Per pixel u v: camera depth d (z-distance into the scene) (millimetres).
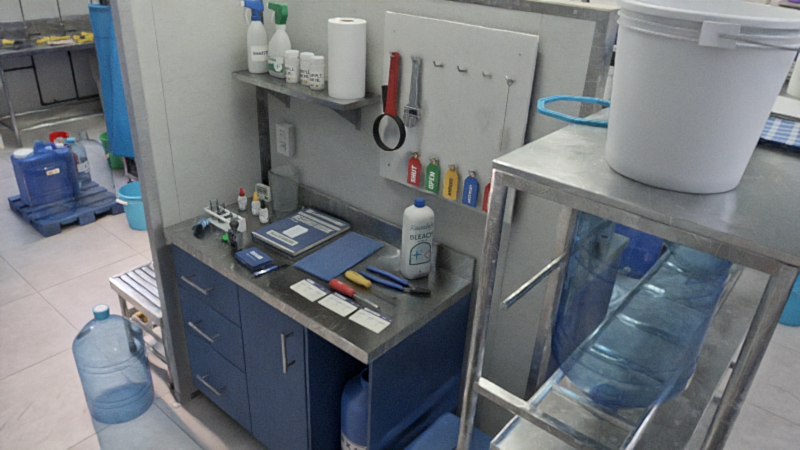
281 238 2024
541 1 1431
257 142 2330
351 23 1713
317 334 1776
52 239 3671
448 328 1858
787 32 744
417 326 1689
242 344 2023
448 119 1698
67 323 2930
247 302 1900
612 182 888
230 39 2080
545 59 1477
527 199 1649
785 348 3010
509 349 1876
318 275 1845
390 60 1729
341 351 1905
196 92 2047
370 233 2103
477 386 1144
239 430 2373
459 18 1598
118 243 3666
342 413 1892
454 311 1851
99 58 3984
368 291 1790
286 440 2048
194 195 2184
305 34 2008
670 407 1358
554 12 1420
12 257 3458
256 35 2003
